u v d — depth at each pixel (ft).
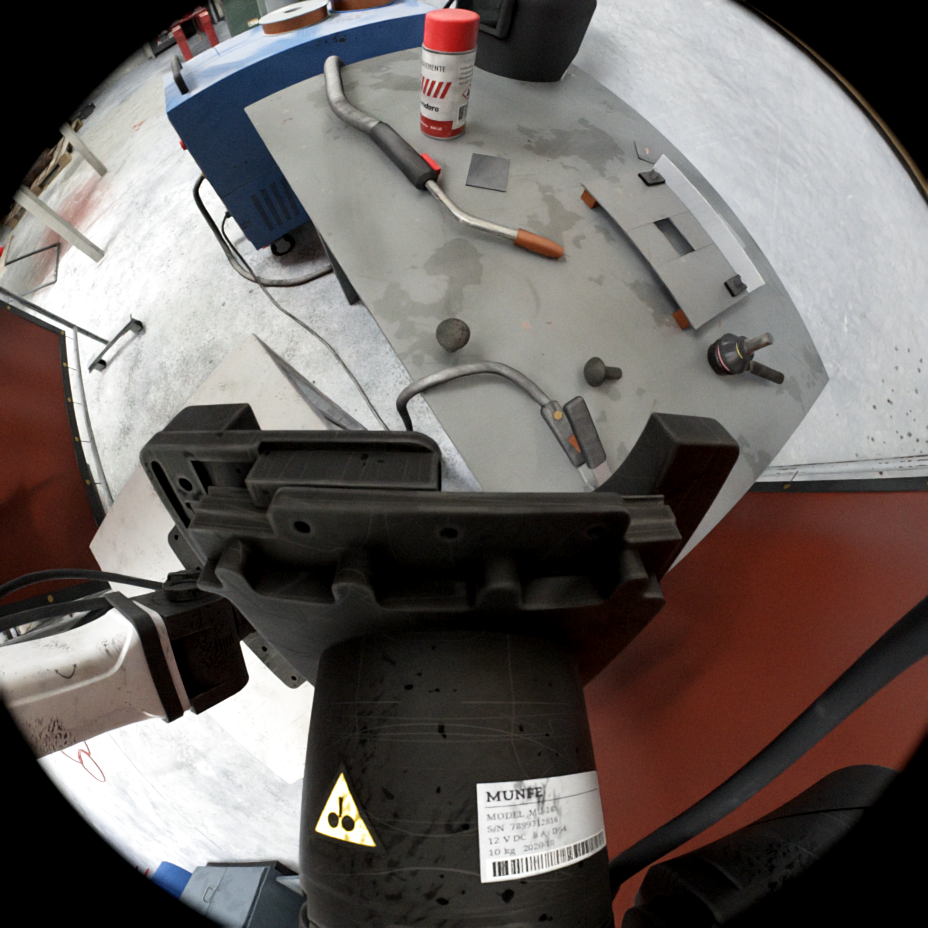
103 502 3.307
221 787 3.167
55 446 1.834
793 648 0.940
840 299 1.199
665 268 1.220
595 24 1.067
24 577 0.313
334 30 1.265
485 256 1.207
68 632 0.307
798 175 0.965
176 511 0.195
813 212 1.039
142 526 0.901
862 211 0.747
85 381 3.323
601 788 0.964
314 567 0.168
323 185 1.153
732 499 1.275
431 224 1.192
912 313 0.762
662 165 1.206
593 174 1.304
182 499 0.187
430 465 0.172
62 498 1.760
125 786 2.686
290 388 1.000
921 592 0.540
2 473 1.066
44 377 1.793
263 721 0.909
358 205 1.165
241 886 2.105
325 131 1.169
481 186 1.222
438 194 1.132
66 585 1.457
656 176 1.219
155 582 0.658
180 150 3.650
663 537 0.168
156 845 2.472
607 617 0.178
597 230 1.276
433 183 1.129
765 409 1.331
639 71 1.220
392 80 1.232
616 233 1.287
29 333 1.561
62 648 0.255
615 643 0.207
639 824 0.705
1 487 1.028
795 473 1.951
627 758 1.036
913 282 0.670
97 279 3.378
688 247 1.338
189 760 3.138
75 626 0.347
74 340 2.382
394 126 1.208
